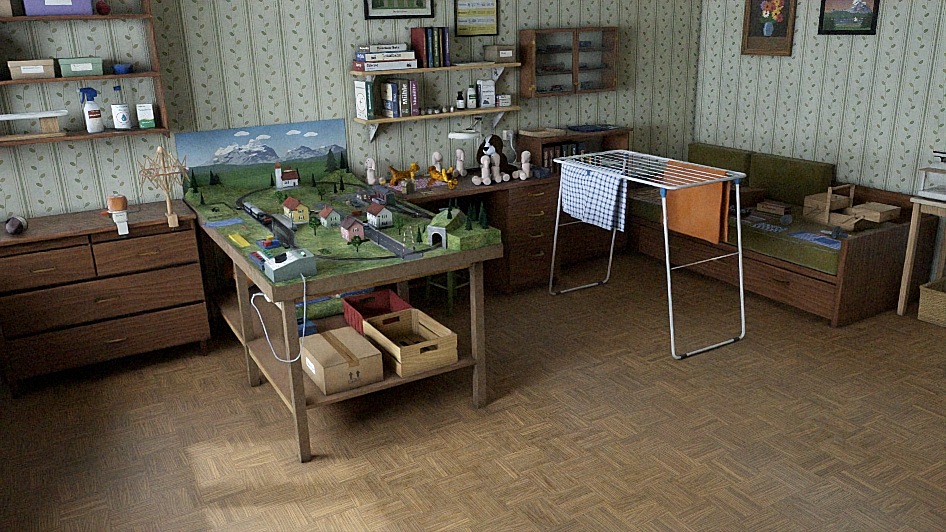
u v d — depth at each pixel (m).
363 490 2.913
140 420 3.477
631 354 4.017
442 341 3.329
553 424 3.348
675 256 5.309
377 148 4.768
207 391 3.736
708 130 5.975
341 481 2.974
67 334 3.718
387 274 2.991
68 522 2.771
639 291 4.927
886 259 4.352
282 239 3.371
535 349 4.108
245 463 3.114
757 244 4.658
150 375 3.924
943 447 3.094
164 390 3.758
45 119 3.701
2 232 3.628
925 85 4.471
